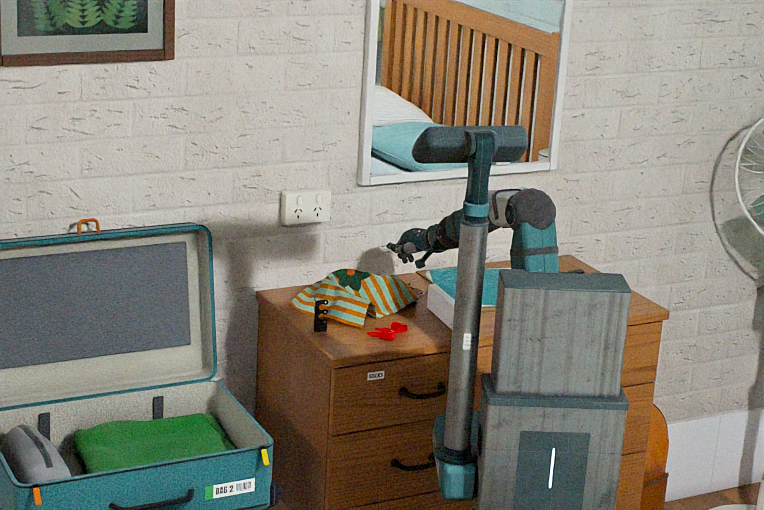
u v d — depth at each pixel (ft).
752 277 13.992
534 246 9.585
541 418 9.090
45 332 10.653
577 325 8.957
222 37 10.785
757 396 14.522
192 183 11.034
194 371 11.255
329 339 10.651
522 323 8.937
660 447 13.402
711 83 13.028
